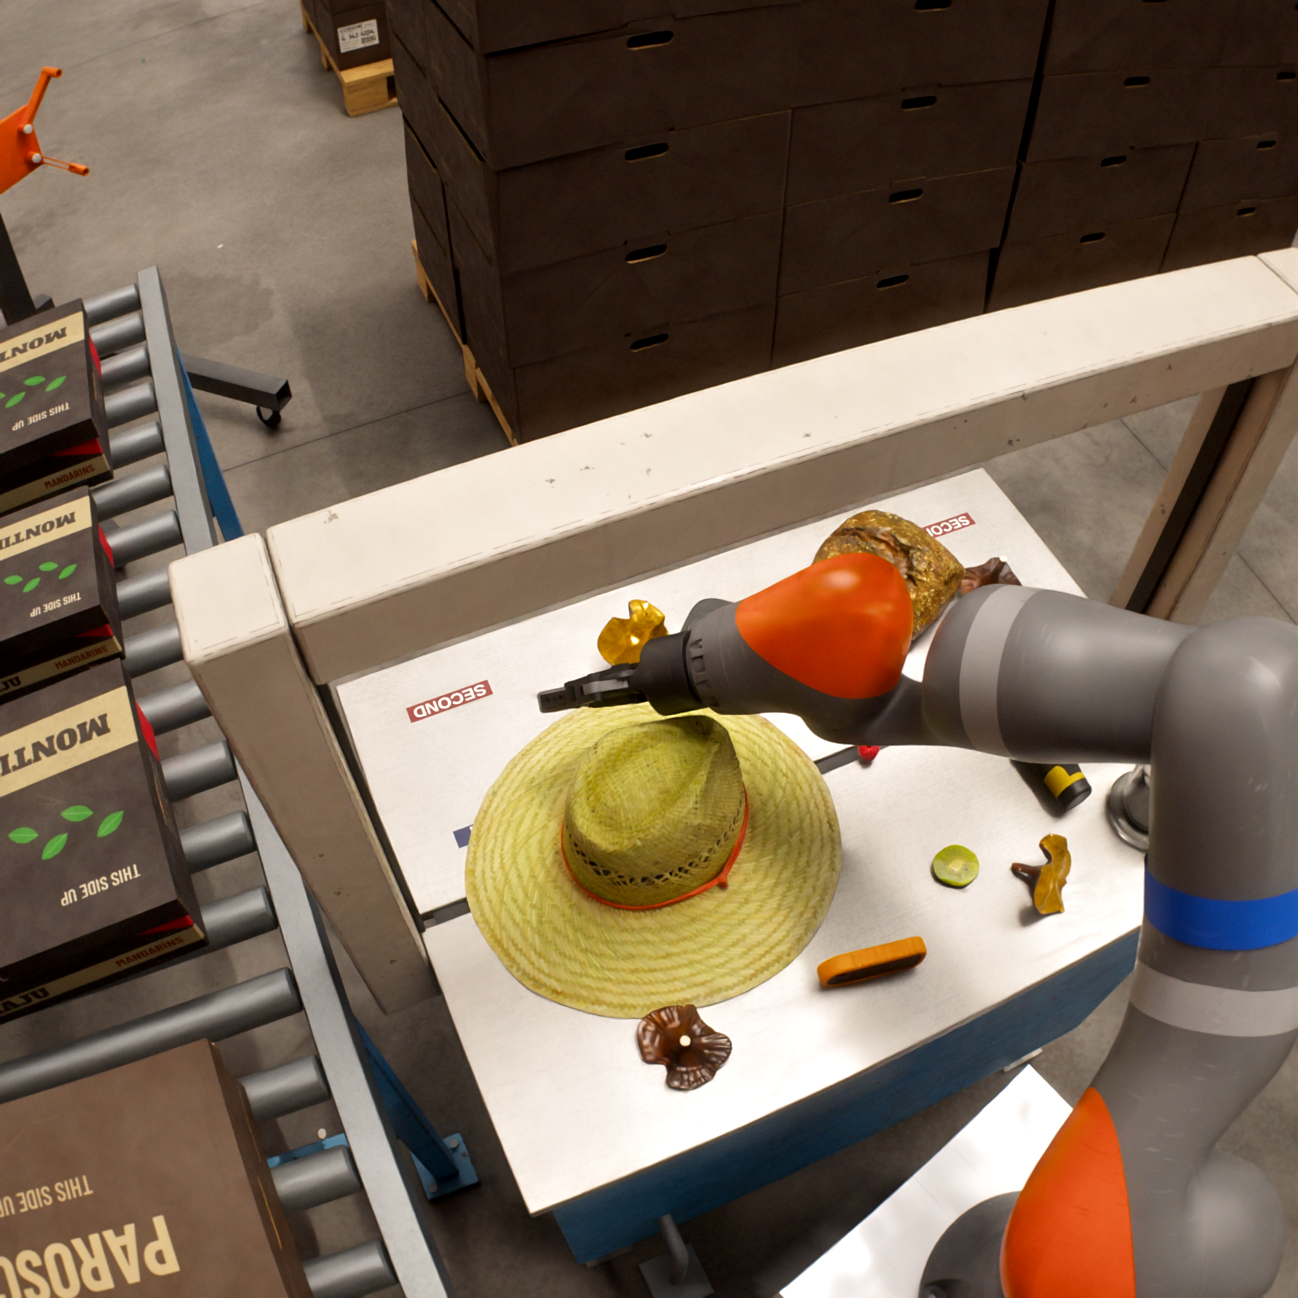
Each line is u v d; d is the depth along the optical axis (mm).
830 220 2316
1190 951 723
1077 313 878
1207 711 683
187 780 1271
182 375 1884
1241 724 669
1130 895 1180
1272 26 2275
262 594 709
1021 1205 789
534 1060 1086
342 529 739
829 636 974
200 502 1525
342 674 750
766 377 823
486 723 1307
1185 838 705
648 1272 1667
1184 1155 711
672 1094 1067
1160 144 2484
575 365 2357
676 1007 1103
